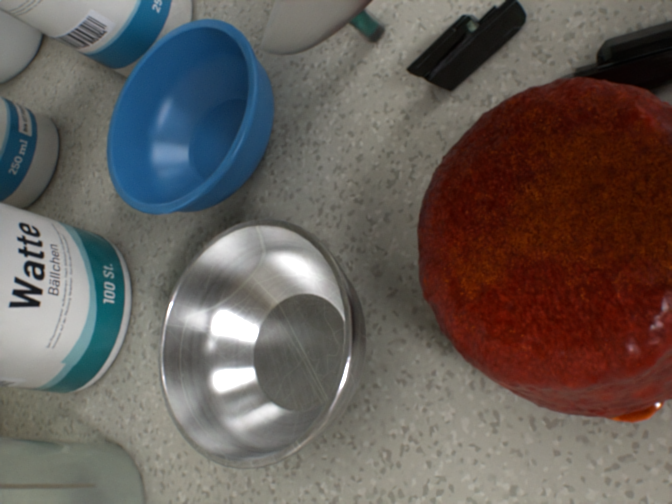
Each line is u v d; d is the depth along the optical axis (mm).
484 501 239
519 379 188
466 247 198
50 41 465
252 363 304
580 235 180
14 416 392
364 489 265
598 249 177
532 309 184
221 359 303
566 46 261
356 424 273
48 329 316
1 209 316
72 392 369
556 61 262
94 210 393
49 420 374
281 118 331
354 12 136
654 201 173
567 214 183
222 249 289
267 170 328
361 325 257
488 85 275
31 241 315
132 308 357
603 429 223
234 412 291
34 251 314
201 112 358
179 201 302
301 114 325
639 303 170
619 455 219
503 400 244
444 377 258
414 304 271
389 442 264
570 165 187
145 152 351
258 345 305
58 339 322
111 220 383
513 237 190
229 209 336
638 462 215
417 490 253
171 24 372
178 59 344
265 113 305
